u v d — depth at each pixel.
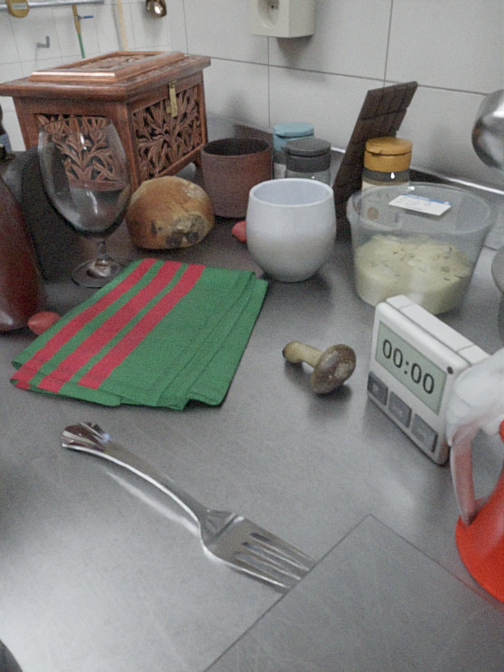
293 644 0.195
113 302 0.465
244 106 0.801
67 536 0.285
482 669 0.186
